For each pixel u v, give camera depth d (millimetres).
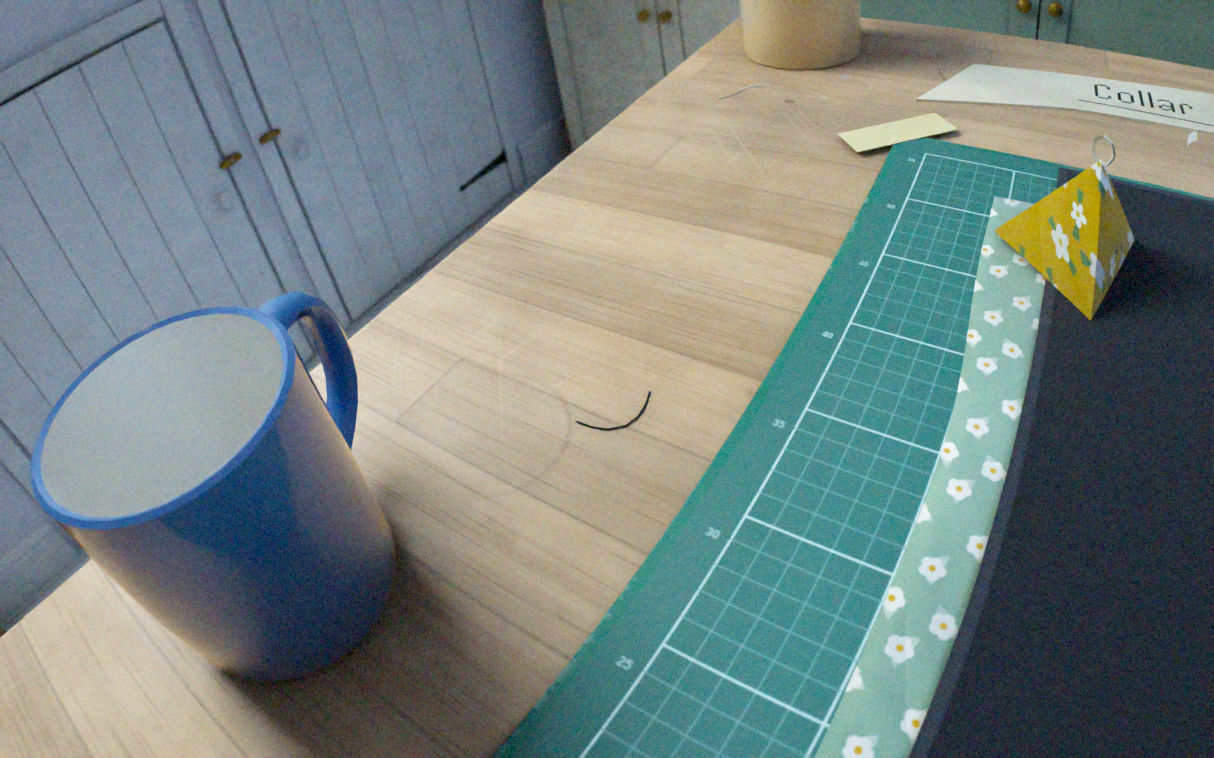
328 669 198
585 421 261
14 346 1231
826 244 309
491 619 203
